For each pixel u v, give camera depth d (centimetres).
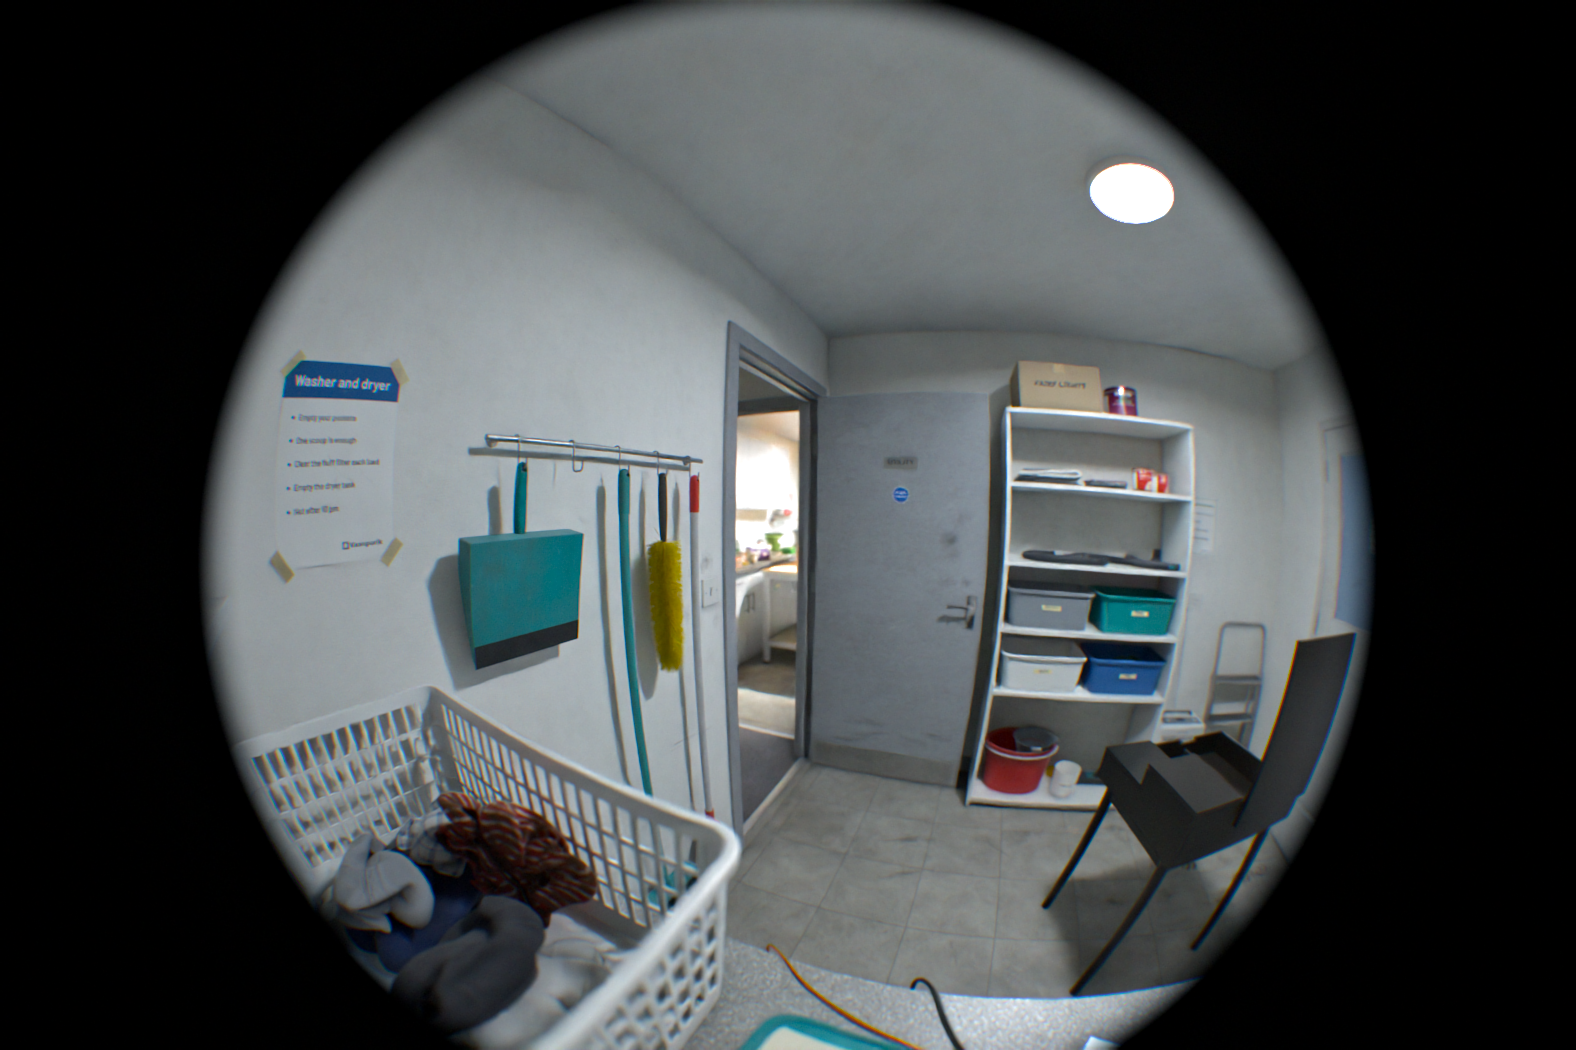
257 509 25.6
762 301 150.2
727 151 76.2
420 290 43.3
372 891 20.8
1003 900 118.6
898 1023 26.4
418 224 37.4
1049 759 193.8
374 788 41.1
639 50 36.7
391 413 44.9
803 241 124.2
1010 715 201.7
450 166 36.7
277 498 28.7
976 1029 23.4
